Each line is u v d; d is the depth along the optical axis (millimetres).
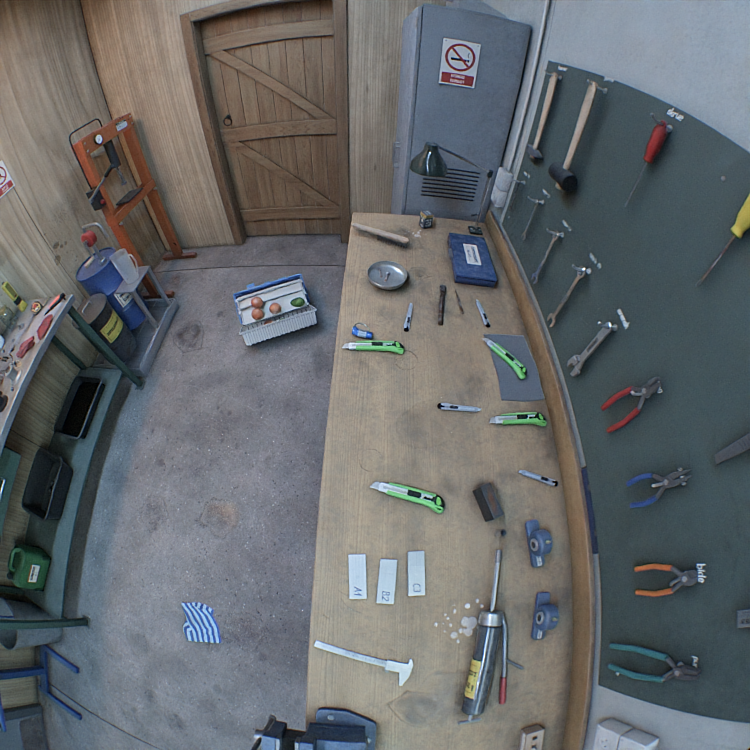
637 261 477
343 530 696
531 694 422
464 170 1243
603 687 326
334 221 2708
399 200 1565
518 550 652
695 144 249
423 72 882
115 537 1334
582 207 647
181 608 1172
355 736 355
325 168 2260
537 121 779
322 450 1716
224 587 1270
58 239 1410
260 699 931
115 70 1194
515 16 703
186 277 2539
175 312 2286
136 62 1199
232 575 1311
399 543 678
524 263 1026
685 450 344
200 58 1323
